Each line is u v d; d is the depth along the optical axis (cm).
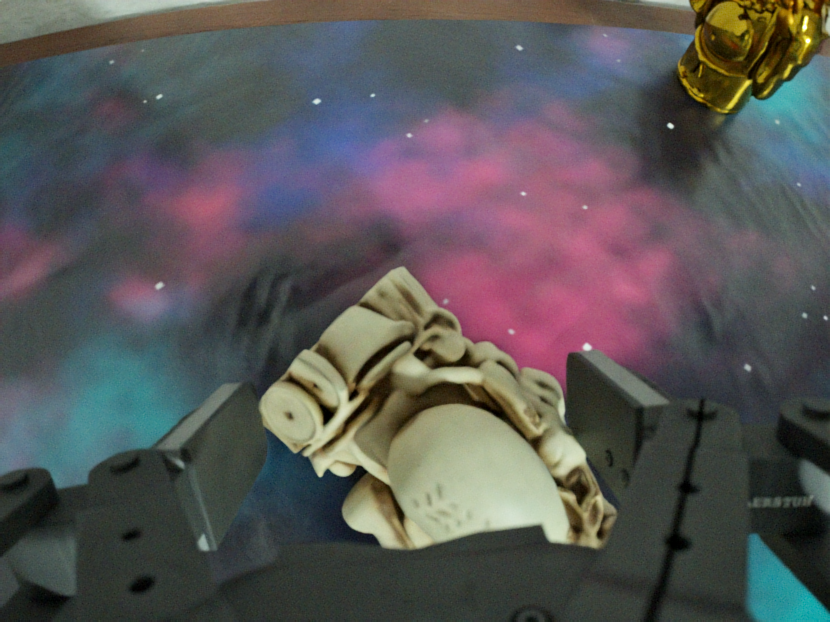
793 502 6.0
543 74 20.7
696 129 19.8
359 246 17.3
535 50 21.3
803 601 12.8
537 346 16.0
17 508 5.6
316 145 19.0
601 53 21.4
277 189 18.2
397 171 18.5
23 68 21.2
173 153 18.9
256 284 16.7
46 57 21.6
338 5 22.4
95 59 21.2
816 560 5.5
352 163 18.7
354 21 21.8
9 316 16.2
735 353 16.0
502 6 22.6
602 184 18.5
